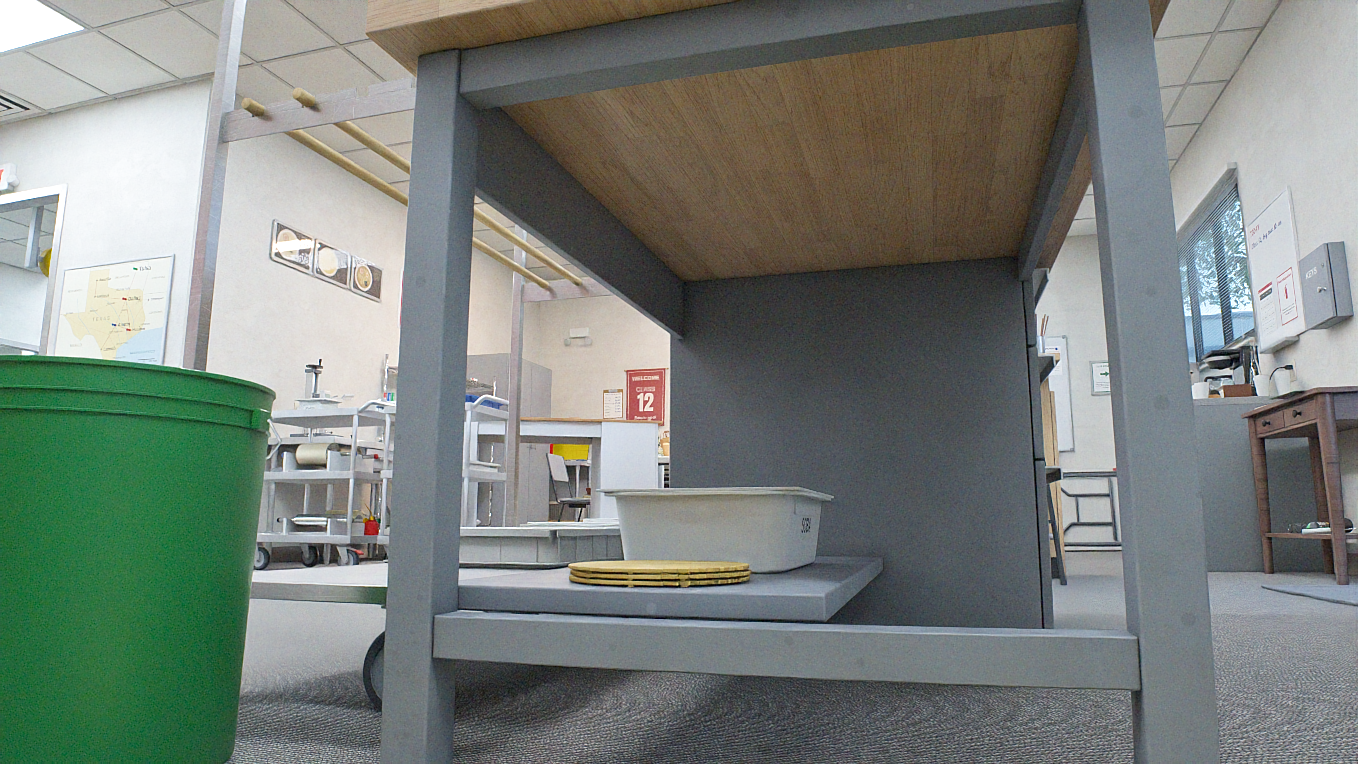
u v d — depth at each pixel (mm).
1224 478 4300
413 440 809
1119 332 648
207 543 868
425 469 801
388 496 6704
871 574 1248
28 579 758
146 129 5220
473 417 4575
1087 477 7645
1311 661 1516
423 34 843
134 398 814
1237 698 1218
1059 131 1013
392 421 4769
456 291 847
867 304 1613
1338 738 973
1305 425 3535
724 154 1128
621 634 727
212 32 4633
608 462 5144
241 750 953
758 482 1620
